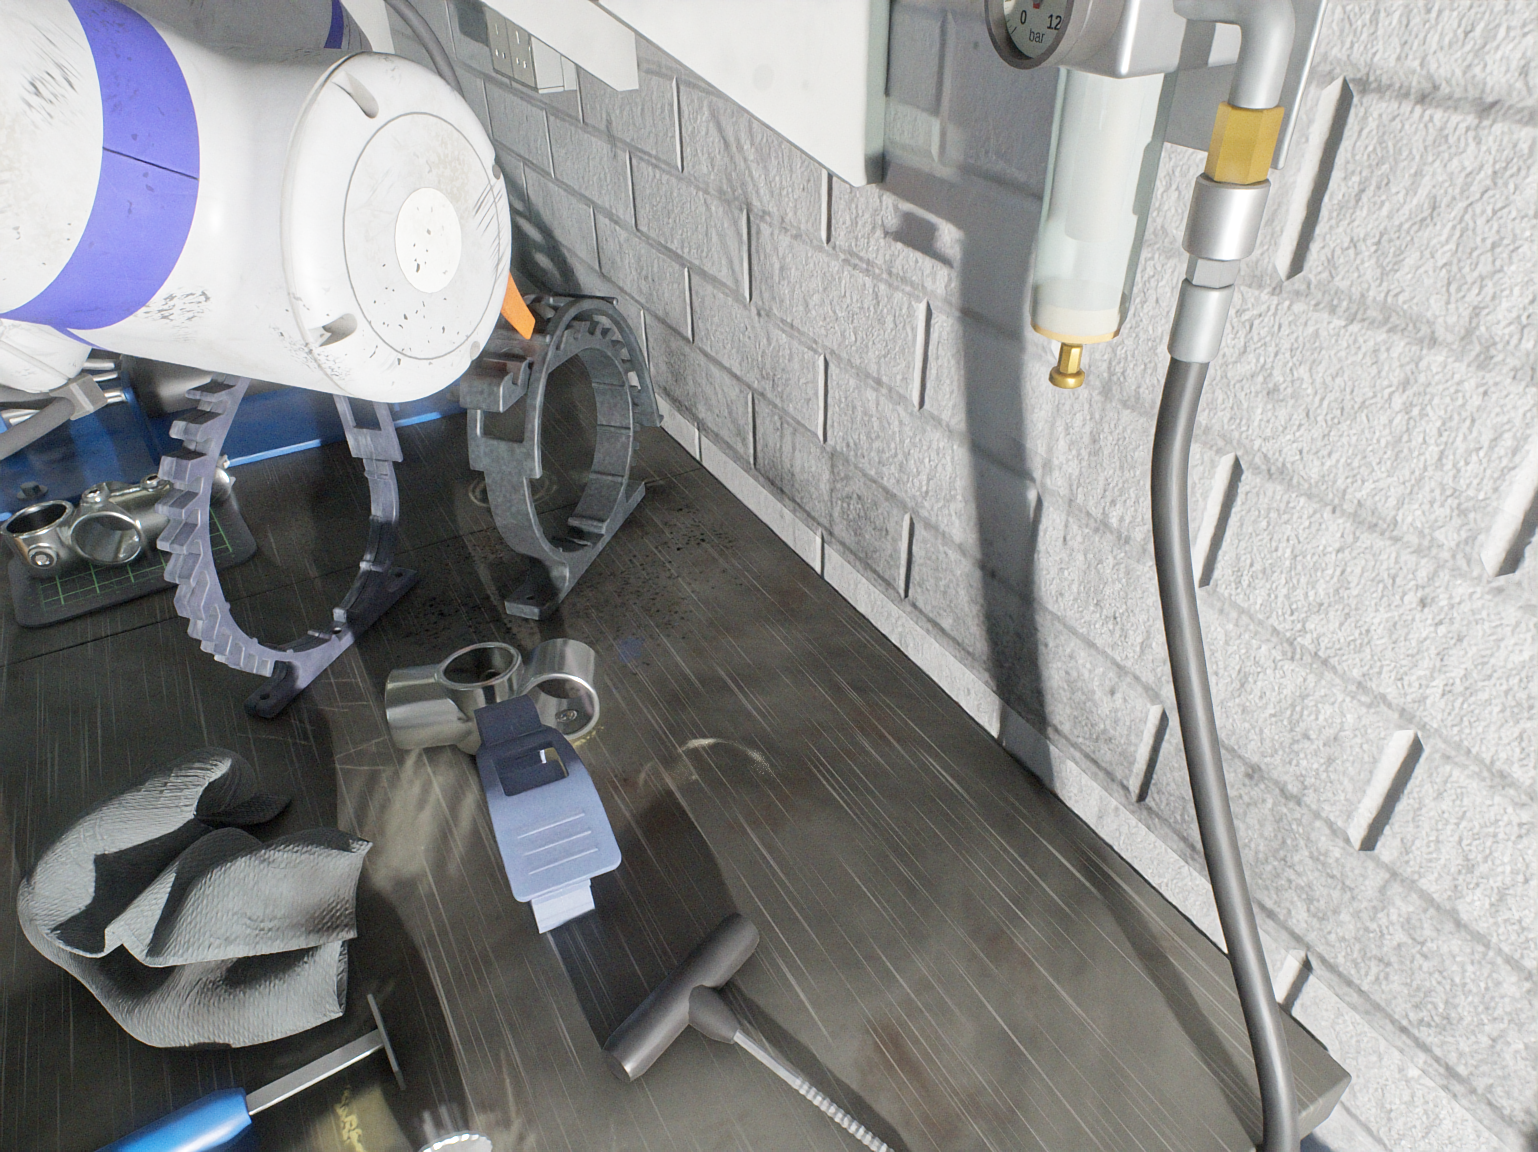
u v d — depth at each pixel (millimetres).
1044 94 480
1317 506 420
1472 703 387
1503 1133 433
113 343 328
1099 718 584
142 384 945
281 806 630
